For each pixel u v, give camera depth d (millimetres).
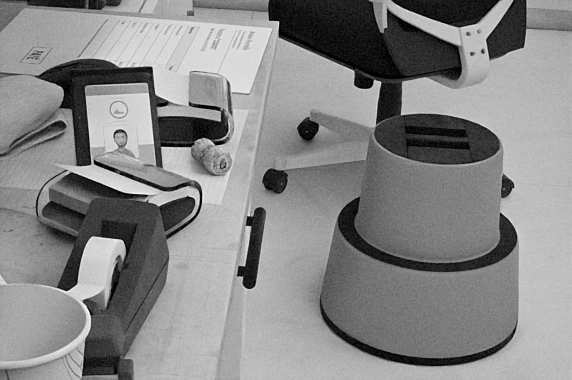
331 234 2934
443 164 2354
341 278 2501
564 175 3305
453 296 2403
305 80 3846
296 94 3736
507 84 3905
